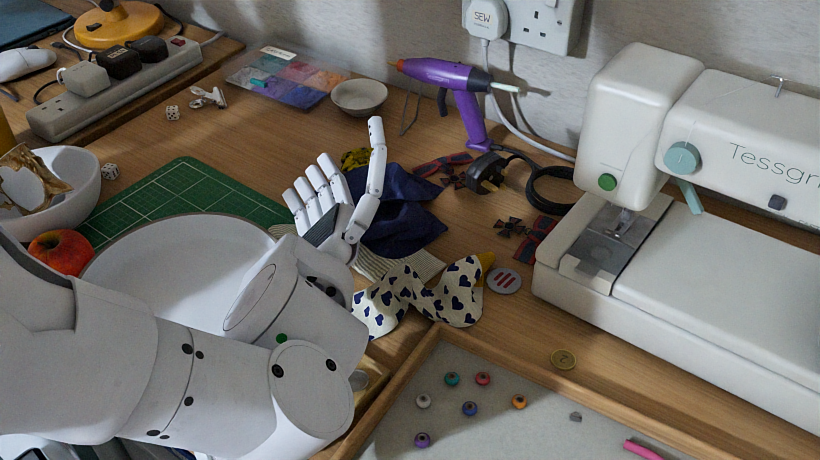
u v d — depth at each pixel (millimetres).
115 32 1184
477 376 661
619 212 738
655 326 659
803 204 538
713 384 656
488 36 855
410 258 795
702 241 702
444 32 968
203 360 438
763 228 824
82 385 382
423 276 773
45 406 377
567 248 701
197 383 430
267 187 901
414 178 900
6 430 370
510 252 804
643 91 577
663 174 641
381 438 623
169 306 737
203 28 1286
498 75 955
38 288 389
